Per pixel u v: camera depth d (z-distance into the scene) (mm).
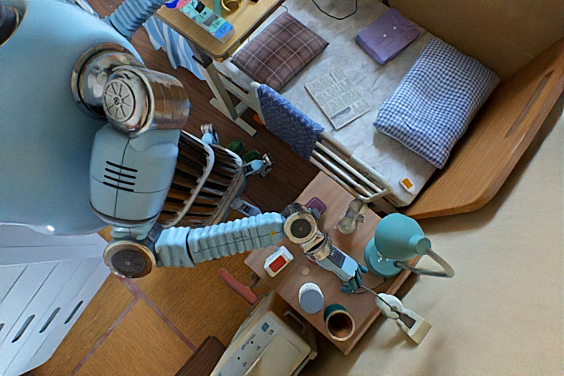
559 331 325
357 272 518
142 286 1424
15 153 295
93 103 336
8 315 931
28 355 1171
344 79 1160
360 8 1247
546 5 869
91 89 321
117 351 1359
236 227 463
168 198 766
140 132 333
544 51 942
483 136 920
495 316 436
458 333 482
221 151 1093
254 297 644
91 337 1381
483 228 655
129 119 320
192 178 845
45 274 997
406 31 1153
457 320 509
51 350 1328
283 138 1198
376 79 1164
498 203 672
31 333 1108
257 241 469
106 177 341
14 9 313
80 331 1391
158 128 348
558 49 828
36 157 316
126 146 333
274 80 1107
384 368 596
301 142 1035
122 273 437
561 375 286
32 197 335
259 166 1259
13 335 1010
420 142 1004
